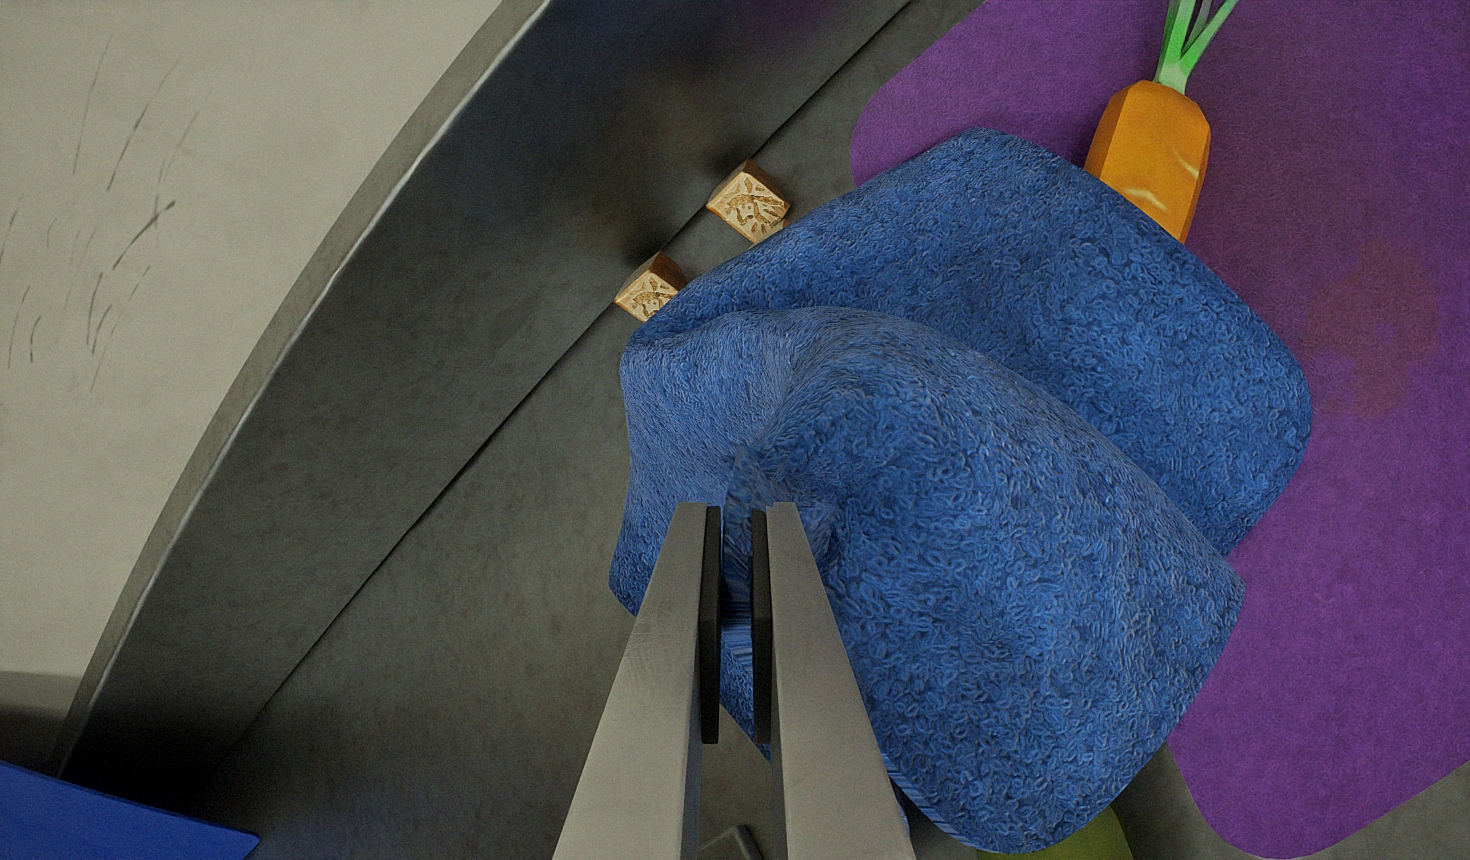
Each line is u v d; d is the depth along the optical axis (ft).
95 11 0.634
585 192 0.967
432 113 0.837
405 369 1.042
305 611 1.315
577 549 1.093
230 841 1.430
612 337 1.115
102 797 1.248
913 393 0.533
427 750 1.201
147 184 0.796
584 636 1.065
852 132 0.967
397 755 1.239
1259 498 0.659
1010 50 0.864
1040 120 0.836
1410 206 0.627
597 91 0.872
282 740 1.436
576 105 0.874
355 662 1.328
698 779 0.350
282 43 0.765
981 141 0.796
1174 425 0.660
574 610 1.081
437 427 1.145
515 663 1.124
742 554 0.415
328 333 0.945
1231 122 0.728
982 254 0.742
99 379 0.934
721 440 0.791
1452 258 0.601
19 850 1.318
